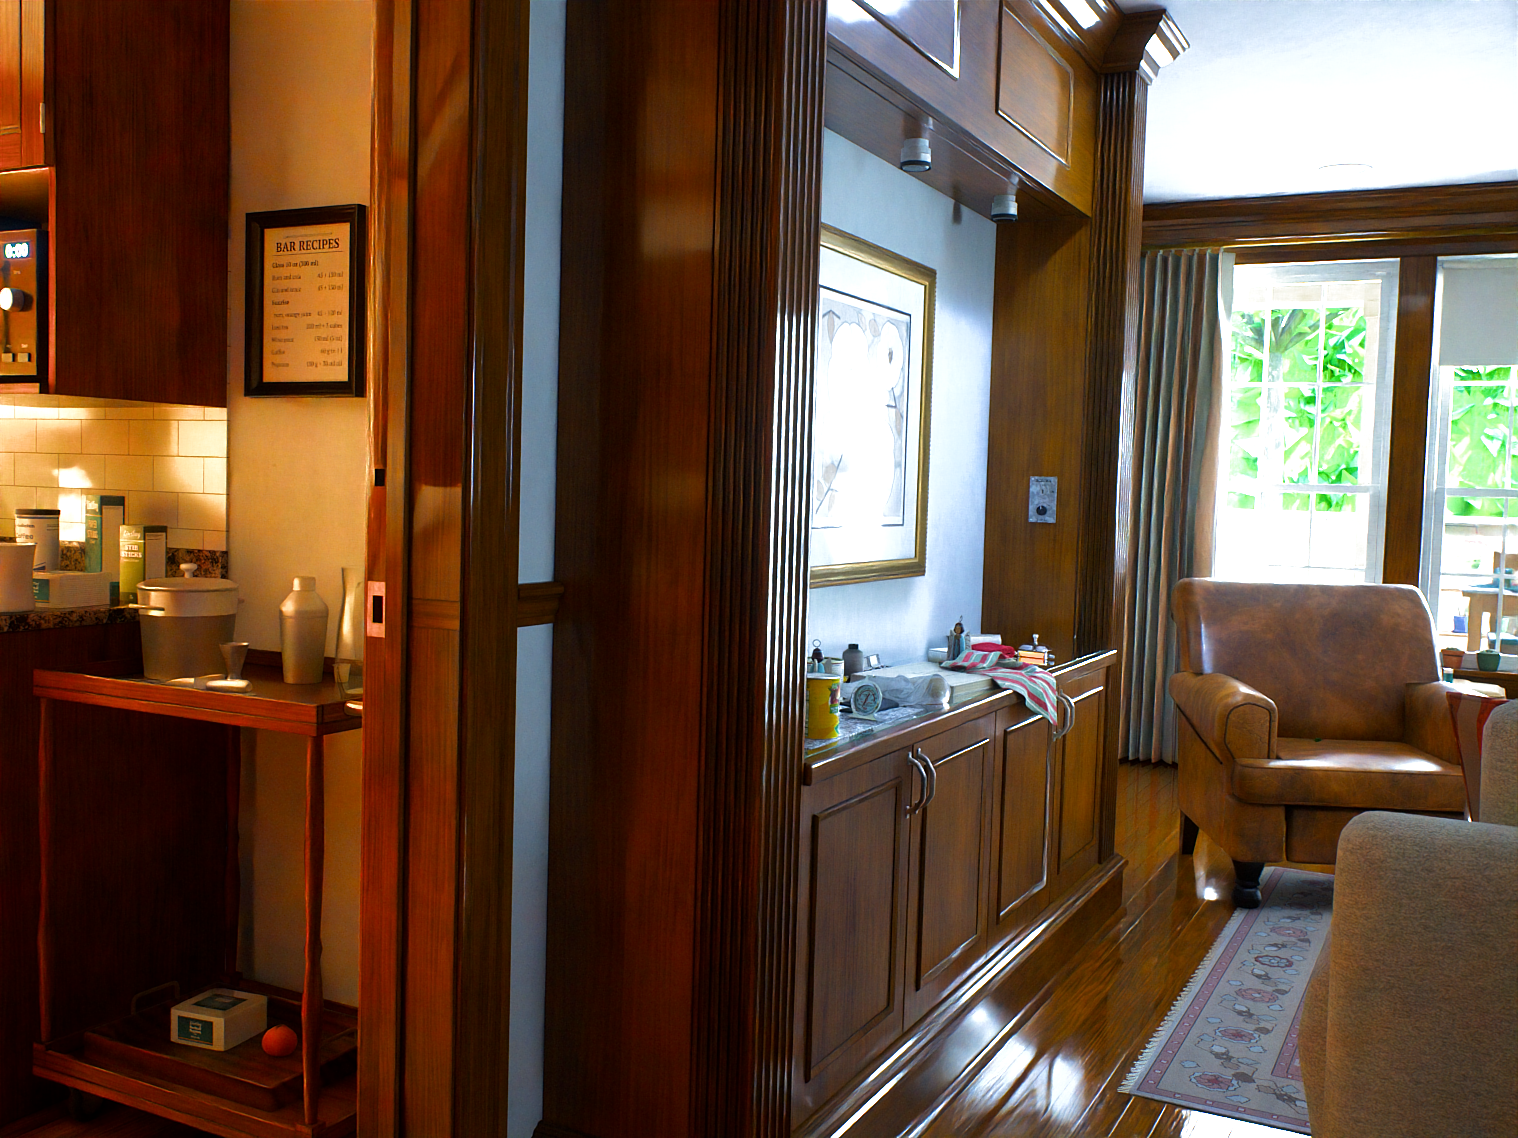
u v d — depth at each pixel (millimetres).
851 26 2415
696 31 2037
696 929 2091
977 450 3922
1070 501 3893
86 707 2645
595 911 2174
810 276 2085
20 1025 2559
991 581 4005
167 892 2831
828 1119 2279
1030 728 3247
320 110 2765
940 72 2794
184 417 2956
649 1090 2141
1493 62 4007
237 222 2878
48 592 2642
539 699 2173
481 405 1994
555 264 2151
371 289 2046
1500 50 3900
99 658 2664
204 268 2831
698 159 2043
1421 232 5744
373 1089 2101
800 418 2094
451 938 2023
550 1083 2226
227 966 2888
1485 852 1587
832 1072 2338
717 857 2078
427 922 2042
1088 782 3750
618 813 2148
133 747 2742
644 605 2113
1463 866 1589
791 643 2093
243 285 2877
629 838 2141
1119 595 3918
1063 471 3899
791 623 2089
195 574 2941
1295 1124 2685
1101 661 3707
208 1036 2596
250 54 2845
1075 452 3881
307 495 2818
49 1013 2521
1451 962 1585
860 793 2379
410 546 2031
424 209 1996
